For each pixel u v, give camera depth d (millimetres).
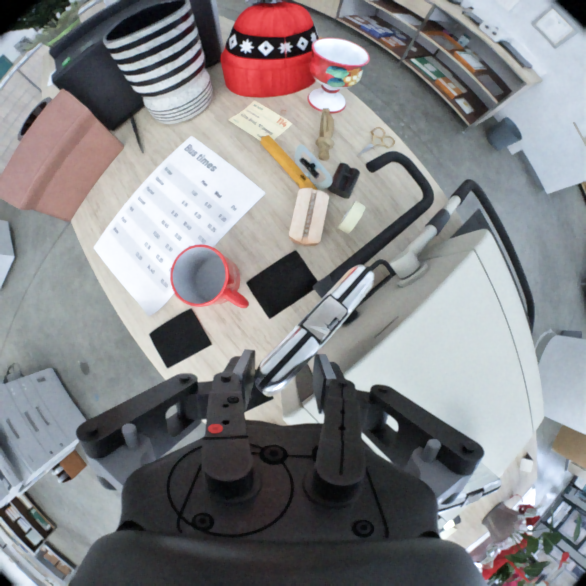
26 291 1136
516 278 1485
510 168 1461
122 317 354
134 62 160
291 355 121
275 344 379
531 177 1498
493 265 200
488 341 203
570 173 995
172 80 229
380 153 382
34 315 1156
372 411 93
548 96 613
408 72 1339
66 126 176
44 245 1147
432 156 1377
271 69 284
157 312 360
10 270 1096
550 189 1361
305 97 365
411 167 328
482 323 201
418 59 1184
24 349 1145
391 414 82
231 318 372
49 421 867
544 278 1535
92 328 1224
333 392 94
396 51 1192
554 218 1551
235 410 68
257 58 257
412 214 320
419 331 194
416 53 1209
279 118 359
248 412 380
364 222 384
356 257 302
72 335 1207
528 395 217
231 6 1138
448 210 327
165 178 350
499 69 828
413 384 195
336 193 373
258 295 368
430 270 244
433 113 1370
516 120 1125
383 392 94
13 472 362
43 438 739
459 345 199
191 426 89
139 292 355
